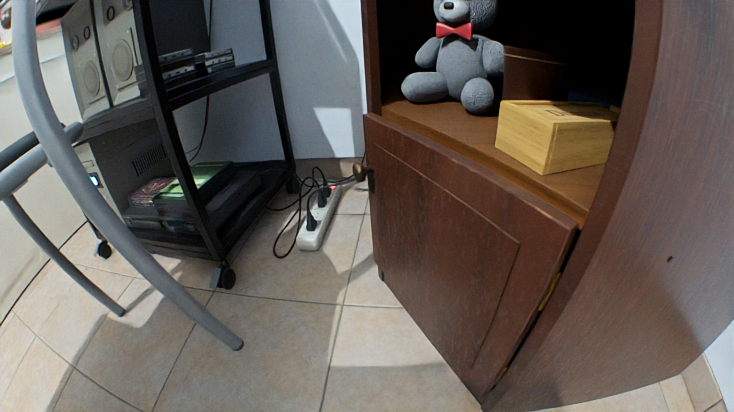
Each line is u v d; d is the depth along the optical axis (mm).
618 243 152
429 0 612
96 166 495
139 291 567
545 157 197
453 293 308
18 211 231
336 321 516
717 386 212
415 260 370
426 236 324
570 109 232
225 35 700
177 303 318
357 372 432
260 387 406
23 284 506
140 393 360
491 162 239
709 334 230
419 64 385
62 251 704
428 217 307
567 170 214
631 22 408
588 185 193
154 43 303
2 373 241
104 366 386
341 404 387
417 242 349
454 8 291
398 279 447
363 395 399
